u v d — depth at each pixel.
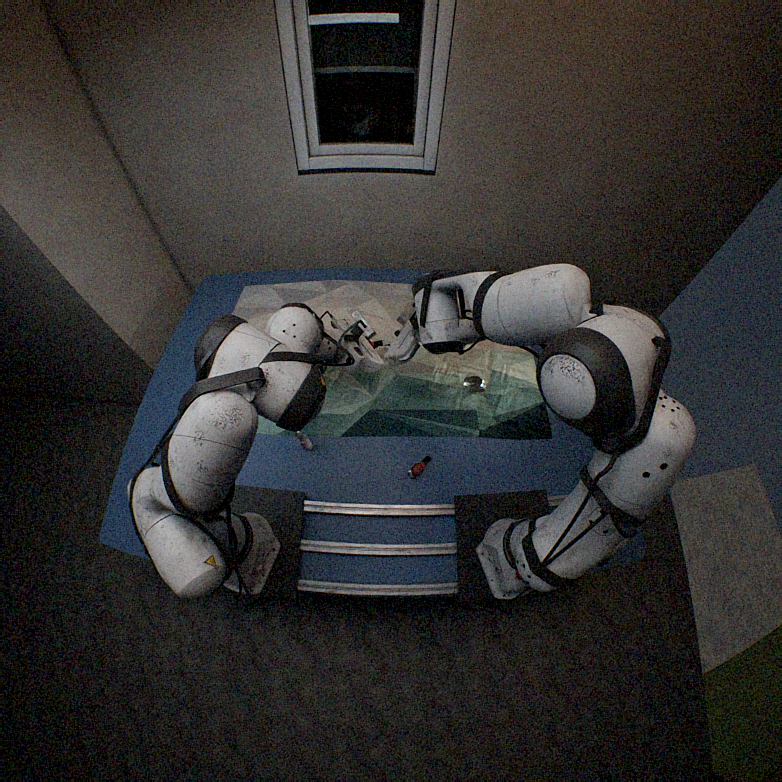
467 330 0.608
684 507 3.952
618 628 1.061
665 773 0.561
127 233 0.961
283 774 0.680
